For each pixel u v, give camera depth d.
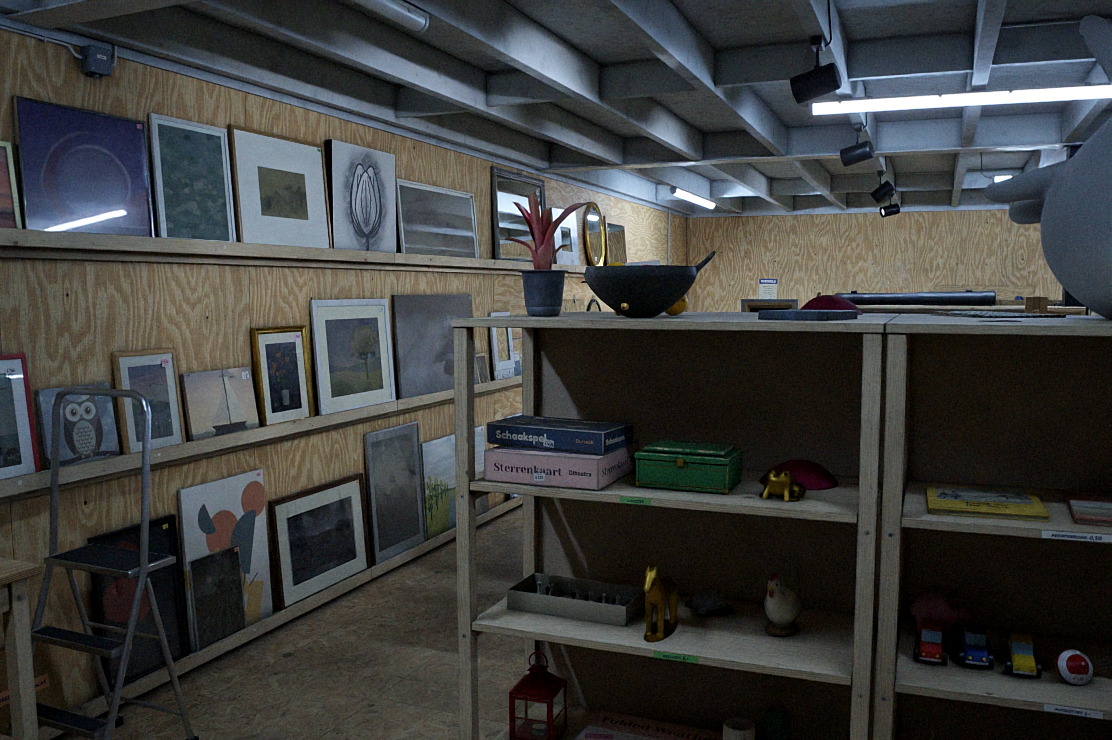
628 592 2.174
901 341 1.665
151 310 3.564
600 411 2.310
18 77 2.990
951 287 9.984
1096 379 1.881
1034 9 3.561
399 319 5.184
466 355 2.009
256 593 4.116
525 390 2.354
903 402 1.673
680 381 2.225
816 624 2.034
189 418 3.712
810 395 2.110
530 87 4.589
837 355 2.080
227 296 3.953
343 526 4.747
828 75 3.270
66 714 2.847
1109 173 1.777
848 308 2.232
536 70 3.823
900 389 1.673
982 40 3.313
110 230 3.327
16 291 3.018
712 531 2.224
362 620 4.374
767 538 2.174
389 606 4.573
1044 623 1.955
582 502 2.348
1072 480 1.913
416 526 5.389
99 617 3.319
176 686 3.043
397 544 5.196
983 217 9.814
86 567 2.913
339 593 4.628
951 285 9.993
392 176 5.030
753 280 10.818
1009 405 1.950
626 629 2.015
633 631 2.002
